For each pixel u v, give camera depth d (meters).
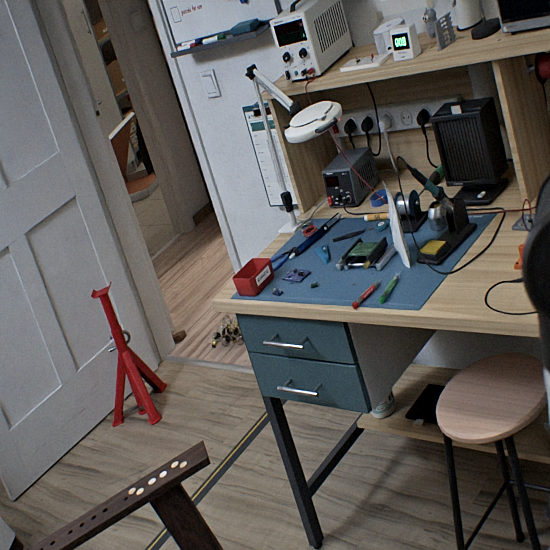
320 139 3.230
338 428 3.706
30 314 4.369
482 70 2.675
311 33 2.861
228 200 3.869
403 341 2.747
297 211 3.600
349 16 3.045
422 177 2.458
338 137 3.233
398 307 2.391
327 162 3.255
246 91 3.529
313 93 3.204
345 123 3.139
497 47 2.407
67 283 4.481
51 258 4.423
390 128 3.040
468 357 3.284
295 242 3.008
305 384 2.797
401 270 2.528
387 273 2.566
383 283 2.530
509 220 2.515
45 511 4.161
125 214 4.711
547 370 0.947
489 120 2.595
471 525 2.967
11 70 4.260
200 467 2.351
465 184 2.691
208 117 3.745
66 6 7.571
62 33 4.454
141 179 7.785
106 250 4.589
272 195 3.609
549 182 0.981
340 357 2.633
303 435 3.772
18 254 4.305
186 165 6.263
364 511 3.241
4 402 4.307
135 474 4.085
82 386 4.539
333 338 2.621
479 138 2.595
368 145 3.099
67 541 2.314
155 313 4.845
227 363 4.540
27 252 4.332
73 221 4.487
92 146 4.561
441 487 3.171
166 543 3.585
